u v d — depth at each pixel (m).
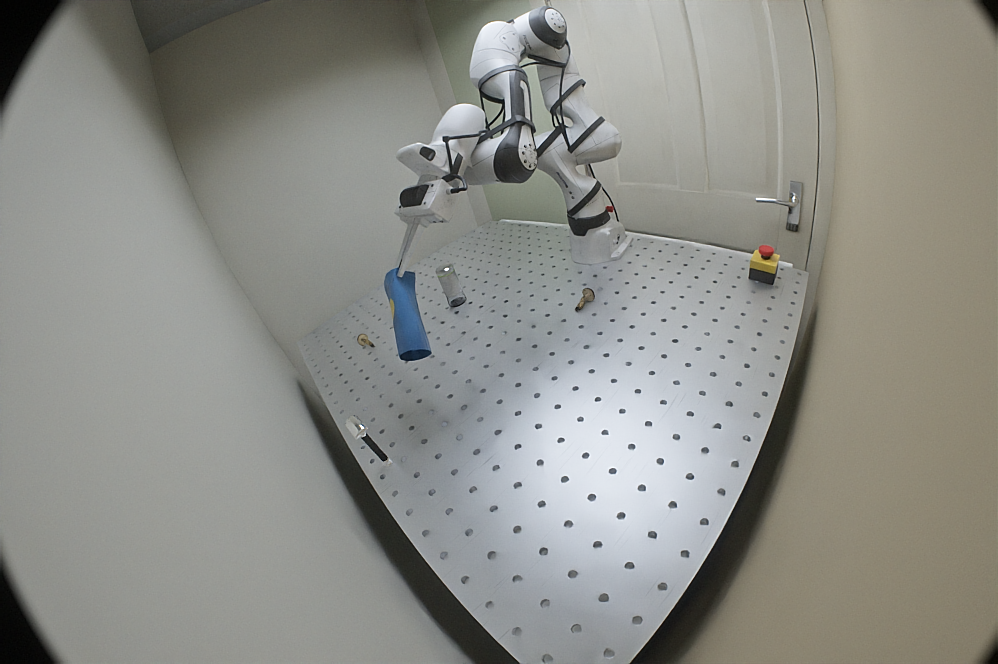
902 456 0.081
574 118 0.743
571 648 0.281
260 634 0.115
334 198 1.347
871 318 0.192
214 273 0.725
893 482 0.081
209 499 0.180
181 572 0.095
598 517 0.411
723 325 0.628
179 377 0.248
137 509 0.092
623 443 0.493
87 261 0.122
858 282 0.263
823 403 0.310
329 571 0.287
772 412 0.444
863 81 0.185
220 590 0.116
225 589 0.121
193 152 0.810
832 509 0.145
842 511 0.127
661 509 0.393
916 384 0.087
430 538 0.438
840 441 0.190
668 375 0.572
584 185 0.841
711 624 0.283
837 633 0.058
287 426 0.600
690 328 0.650
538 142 0.796
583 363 0.655
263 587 0.162
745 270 0.755
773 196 0.801
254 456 0.335
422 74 1.402
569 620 0.310
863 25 0.118
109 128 0.175
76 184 0.101
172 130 0.697
